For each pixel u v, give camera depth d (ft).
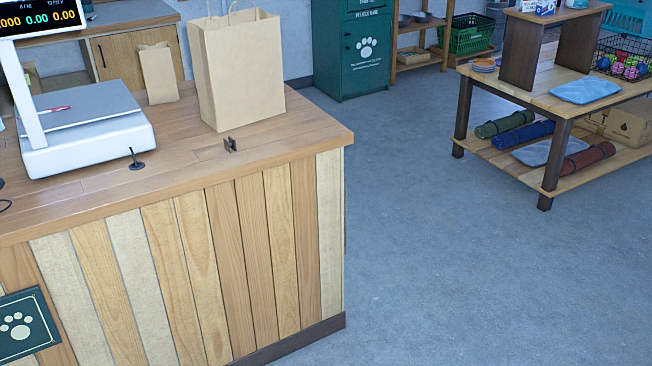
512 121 10.941
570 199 9.586
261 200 5.427
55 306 4.833
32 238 4.273
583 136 10.742
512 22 8.783
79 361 5.204
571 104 8.429
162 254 5.118
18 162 5.119
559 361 6.586
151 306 5.339
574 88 8.653
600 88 8.608
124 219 4.740
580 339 6.871
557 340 6.866
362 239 8.751
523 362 6.587
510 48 8.974
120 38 9.778
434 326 7.119
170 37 10.229
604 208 9.323
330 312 6.844
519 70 8.938
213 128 5.637
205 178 4.835
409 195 9.828
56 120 5.023
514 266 8.096
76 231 4.561
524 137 10.397
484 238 8.693
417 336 6.980
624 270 7.959
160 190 4.659
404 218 9.219
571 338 6.888
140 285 5.154
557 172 8.880
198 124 5.742
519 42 8.773
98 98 5.458
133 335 5.392
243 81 5.450
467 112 10.439
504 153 10.247
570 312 7.271
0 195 4.622
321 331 6.904
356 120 12.617
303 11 13.395
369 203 9.638
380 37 13.187
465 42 15.175
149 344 5.554
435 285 7.787
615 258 8.194
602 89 8.603
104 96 5.500
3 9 4.023
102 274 4.885
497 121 10.829
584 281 7.780
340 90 13.314
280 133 5.508
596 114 10.703
